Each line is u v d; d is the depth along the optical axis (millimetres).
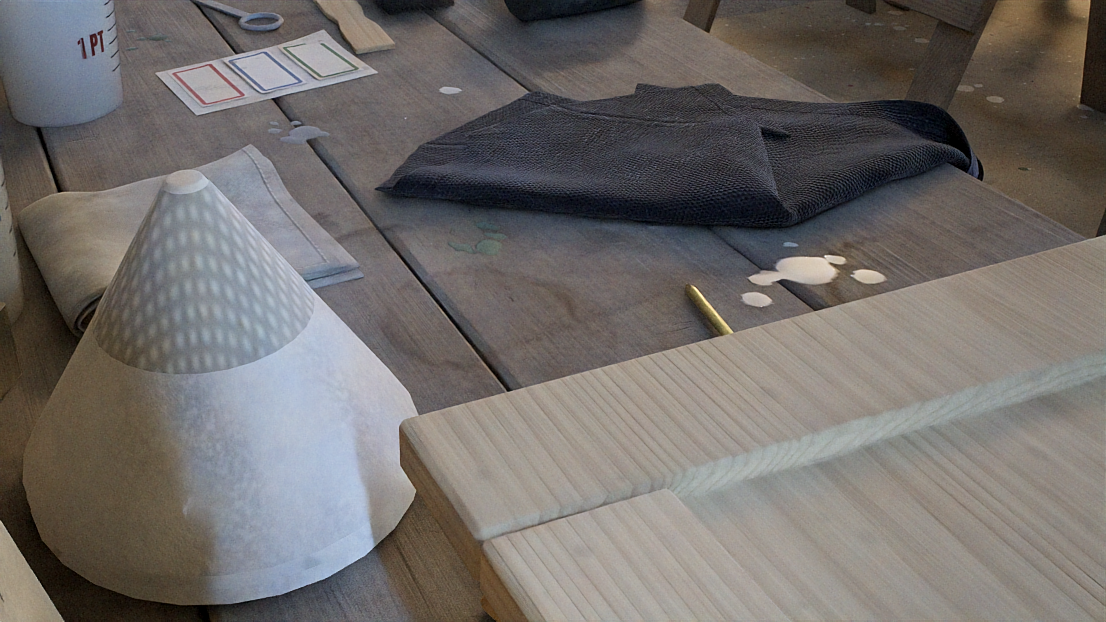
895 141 619
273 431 392
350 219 615
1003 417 349
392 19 857
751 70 732
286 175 662
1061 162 2221
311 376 401
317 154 694
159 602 405
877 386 352
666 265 555
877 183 586
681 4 3063
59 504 413
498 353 508
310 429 398
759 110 677
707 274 546
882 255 547
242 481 390
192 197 384
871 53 2709
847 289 526
